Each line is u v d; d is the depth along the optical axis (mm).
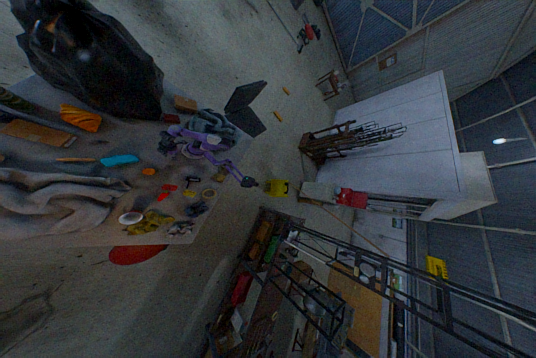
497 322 2729
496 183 3491
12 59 800
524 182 3093
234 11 1844
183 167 828
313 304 1067
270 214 2198
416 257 4259
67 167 541
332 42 4383
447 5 3288
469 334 2949
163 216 747
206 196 926
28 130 459
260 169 2201
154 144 730
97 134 594
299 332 3079
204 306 1589
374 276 854
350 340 3486
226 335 1606
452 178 1873
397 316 3637
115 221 633
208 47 1602
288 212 2750
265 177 2282
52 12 316
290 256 1660
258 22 2149
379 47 4353
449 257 3701
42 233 481
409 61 4581
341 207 5144
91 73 385
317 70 3633
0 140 451
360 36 4213
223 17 1732
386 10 3592
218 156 984
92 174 585
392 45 4194
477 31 3611
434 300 3595
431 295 3659
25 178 452
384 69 4994
